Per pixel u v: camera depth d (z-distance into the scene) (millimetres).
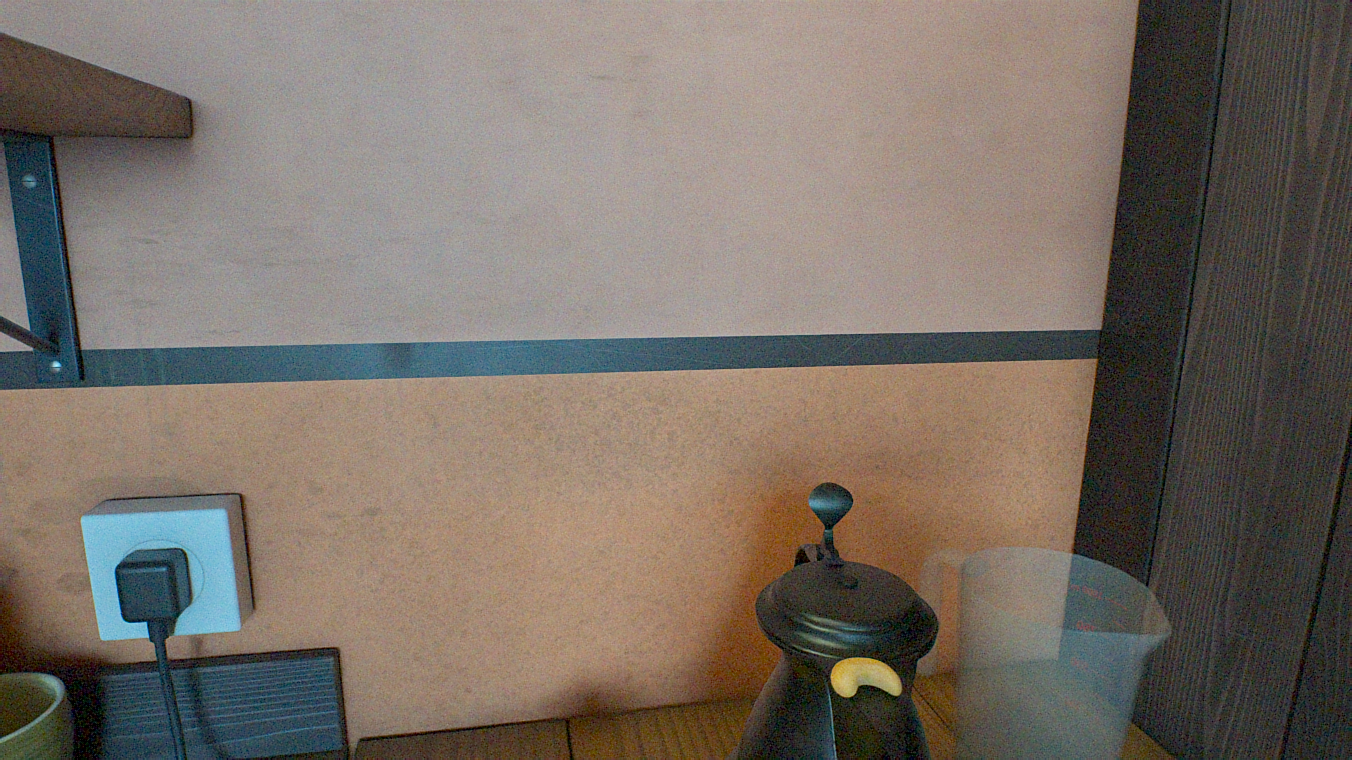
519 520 555
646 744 562
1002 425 622
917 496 619
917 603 357
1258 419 489
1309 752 458
